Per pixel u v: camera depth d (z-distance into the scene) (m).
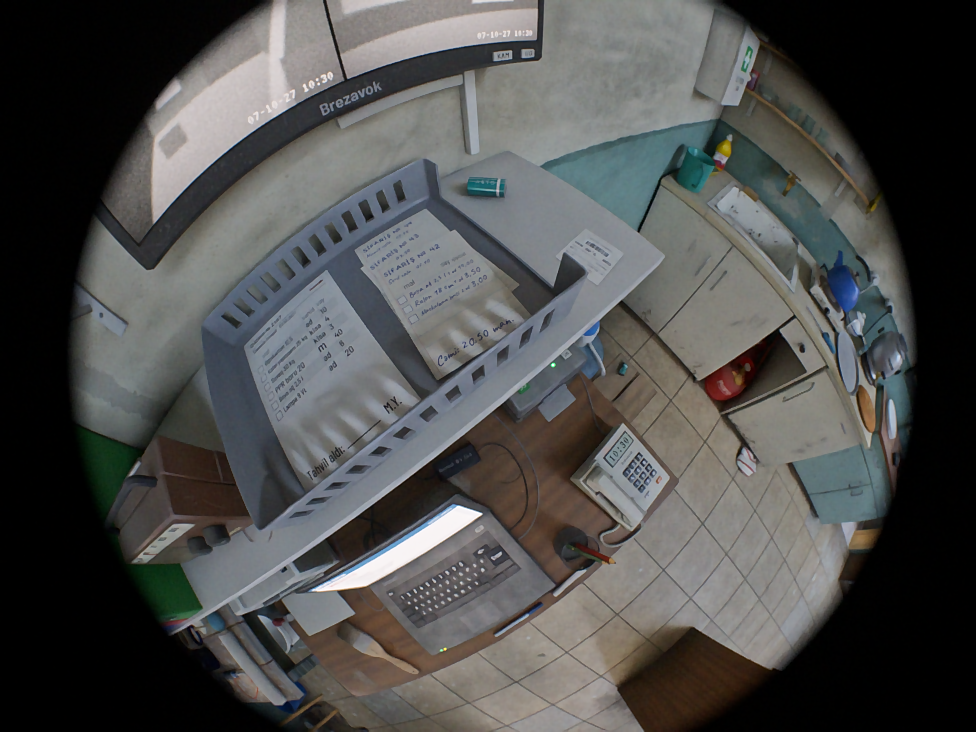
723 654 0.542
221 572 0.180
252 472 0.198
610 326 1.621
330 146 0.235
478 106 0.307
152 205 0.082
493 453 0.674
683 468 1.306
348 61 0.118
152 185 0.072
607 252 0.318
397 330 0.284
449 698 0.828
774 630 0.688
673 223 0.989
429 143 0.319
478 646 0.483
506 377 0.268
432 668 0.450
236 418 0.222
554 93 0.348
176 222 0.111
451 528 0.516
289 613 0.473
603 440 0.660
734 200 0.966
